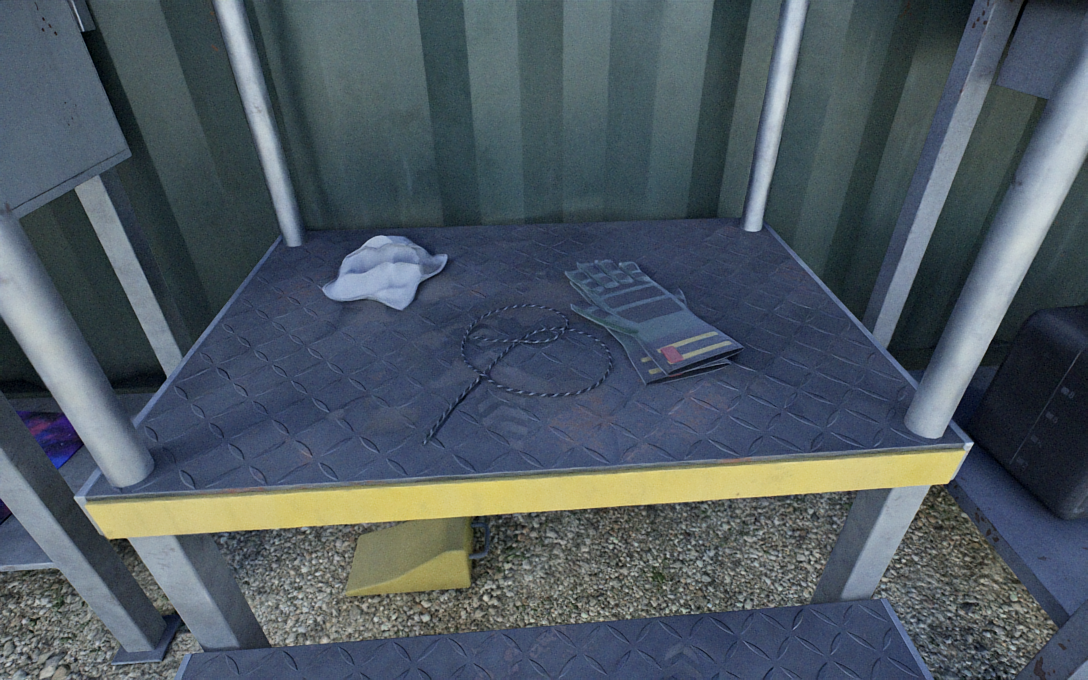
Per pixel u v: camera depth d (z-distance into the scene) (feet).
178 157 2.895
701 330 2.066
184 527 1.594
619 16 2.743
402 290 2.361
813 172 3.160
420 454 1.649
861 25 2.764
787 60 2.501
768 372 1.969
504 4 2.591
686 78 2.831
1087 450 2.521
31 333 1.271
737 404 1.831
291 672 1.915
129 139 2.782
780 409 1.811
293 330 2.182
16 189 2.072
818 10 2.775
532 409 1.811
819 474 1.688
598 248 2.780
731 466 1.638
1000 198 3.389
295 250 2.756
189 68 2.740
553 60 2.820
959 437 1.705
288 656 1.958
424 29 2.716
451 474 1.587
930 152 2.843
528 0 2.616
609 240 2.856
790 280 2.513
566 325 2.174
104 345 3.496
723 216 3.393
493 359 2.031
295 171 2.930
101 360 3.526
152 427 1.739
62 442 2.961
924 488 1.815
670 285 2.477
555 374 1.960
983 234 3.509
